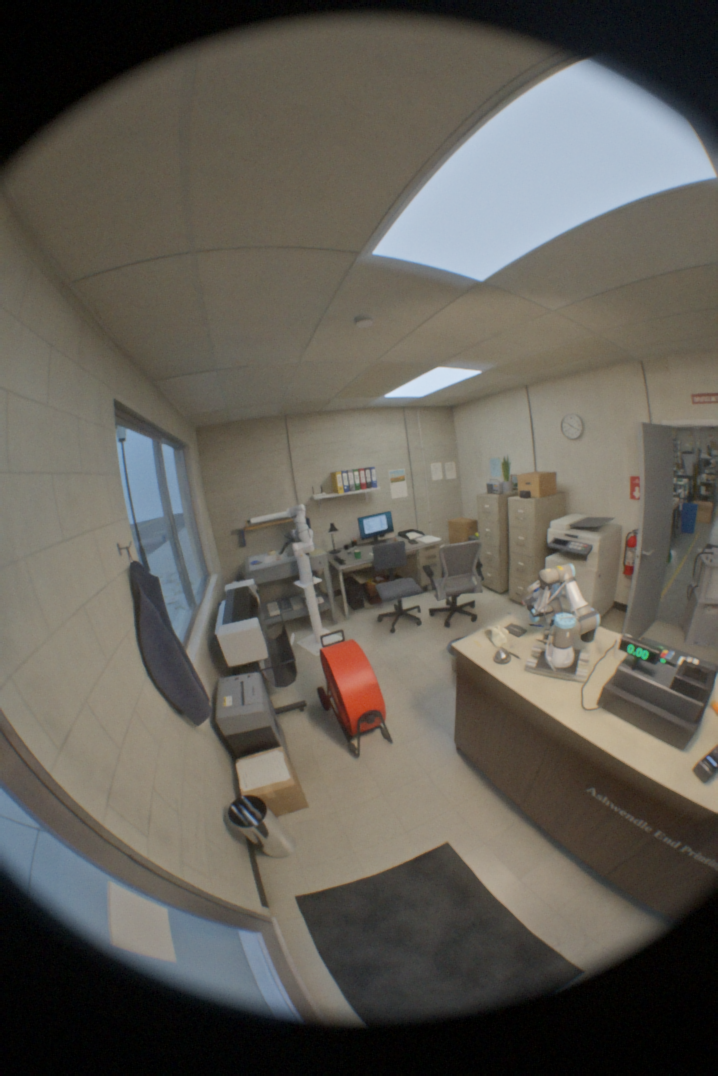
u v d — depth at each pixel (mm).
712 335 929
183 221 467
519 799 978
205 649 1867
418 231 712
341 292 1107
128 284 629
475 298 1225
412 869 789
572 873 493
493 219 615
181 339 1187
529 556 3037
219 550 3623
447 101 179
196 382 1861
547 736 850
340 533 4260
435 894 618
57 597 493
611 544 2354
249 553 3787
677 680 507
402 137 312
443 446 4768
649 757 462
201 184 356
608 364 2166
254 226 593
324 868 821
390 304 1279
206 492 3474
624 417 2233
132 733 608
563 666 977
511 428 3718
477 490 4642
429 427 4621
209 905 298
